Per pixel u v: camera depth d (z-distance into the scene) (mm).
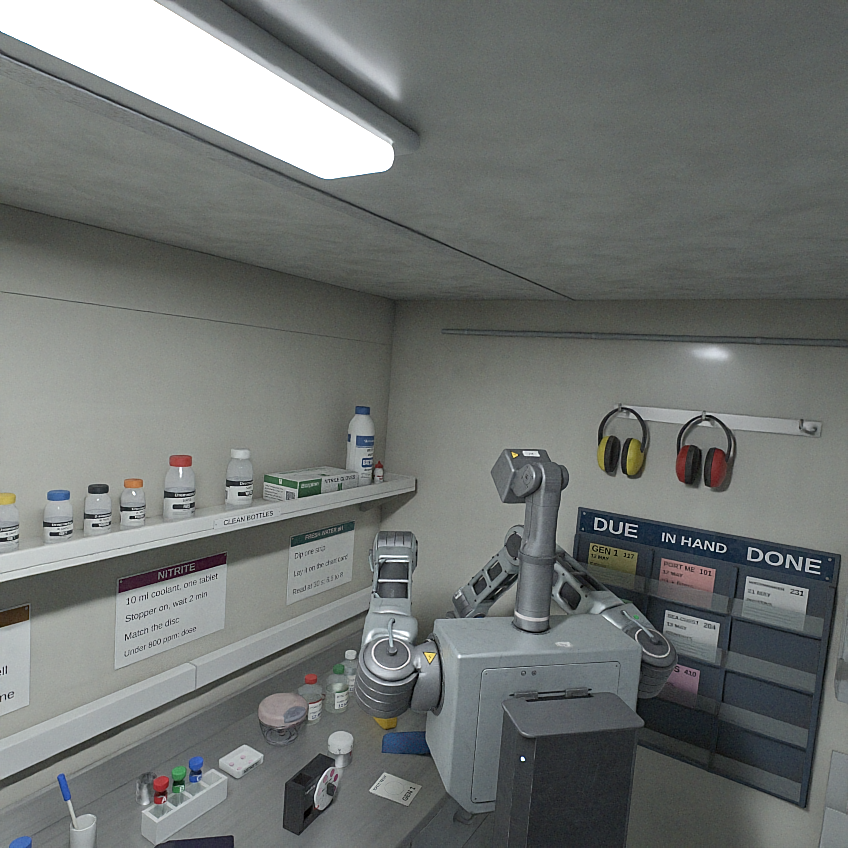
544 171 688
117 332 1242
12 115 638
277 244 1228
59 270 1136
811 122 519
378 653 991
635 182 702
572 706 922
